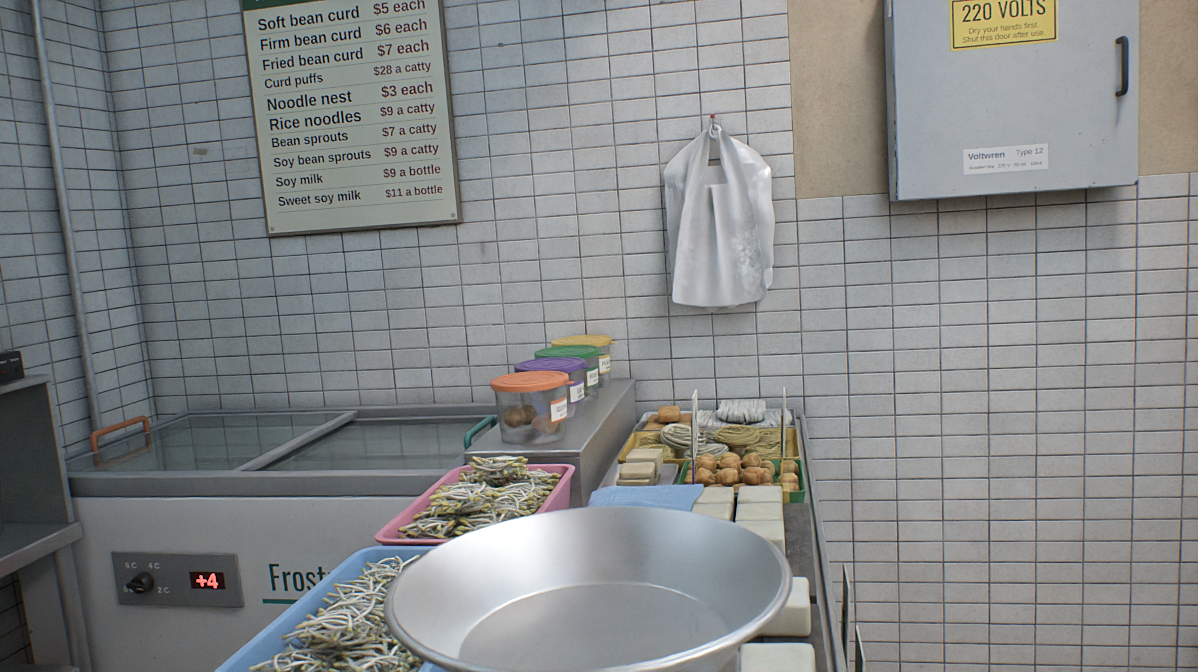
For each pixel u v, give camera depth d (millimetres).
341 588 1040
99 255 2170
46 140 2020
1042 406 1914
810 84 1906
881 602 2048
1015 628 1997
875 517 2021
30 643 1914
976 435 1950
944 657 2039
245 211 2209
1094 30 1677
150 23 2182
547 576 659
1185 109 1773
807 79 1906
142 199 2260
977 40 1719
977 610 2008
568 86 2007
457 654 565
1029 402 1918
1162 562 1914
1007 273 1887
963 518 1983
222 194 2214
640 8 1950
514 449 1501
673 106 1969
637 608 614
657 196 2006
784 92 1919
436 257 2130
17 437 1675
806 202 1945
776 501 1279
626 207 2023
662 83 1966
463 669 457
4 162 1903
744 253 1909
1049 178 1732
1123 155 1700
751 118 1941
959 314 1919
